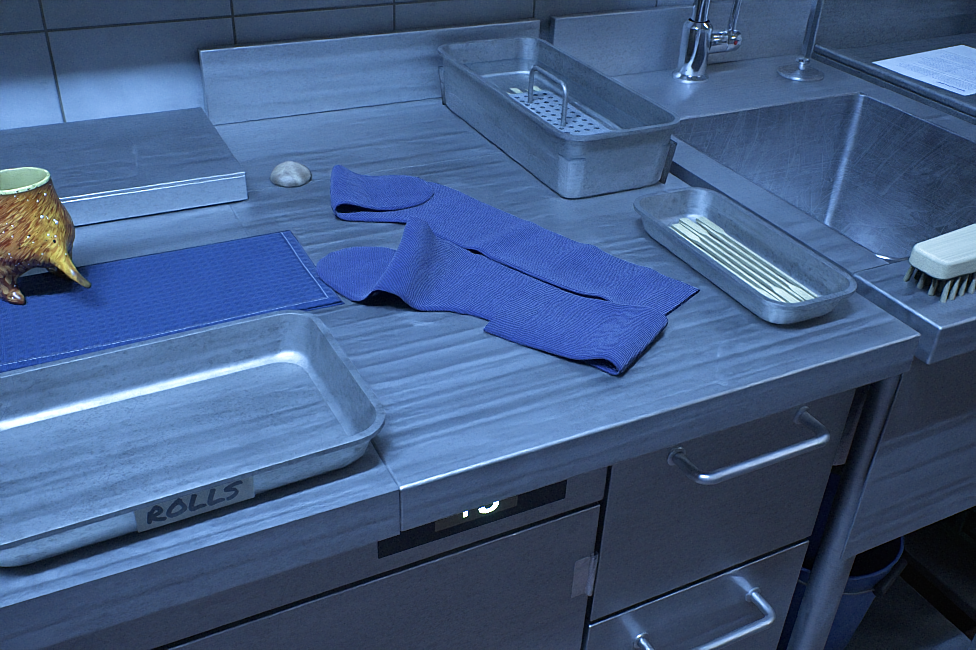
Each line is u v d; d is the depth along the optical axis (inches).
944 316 32.63
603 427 26.66
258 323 28.17
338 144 43.30
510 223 36.89
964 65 58.35
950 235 34.25
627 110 42.71
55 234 29.79
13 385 25.39
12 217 29.01
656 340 30.56
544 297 31.99
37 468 24.17
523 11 49.84
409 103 48.31
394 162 41.83
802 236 37.39
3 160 37.14
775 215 38.92
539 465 26.14
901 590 59.12
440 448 25.57
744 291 31.86
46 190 29.56
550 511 30.22
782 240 34.66
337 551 24.25
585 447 26.64
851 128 53.78
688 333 31.00
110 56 41.81
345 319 30.81
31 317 29.92
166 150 38.67
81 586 21.15
